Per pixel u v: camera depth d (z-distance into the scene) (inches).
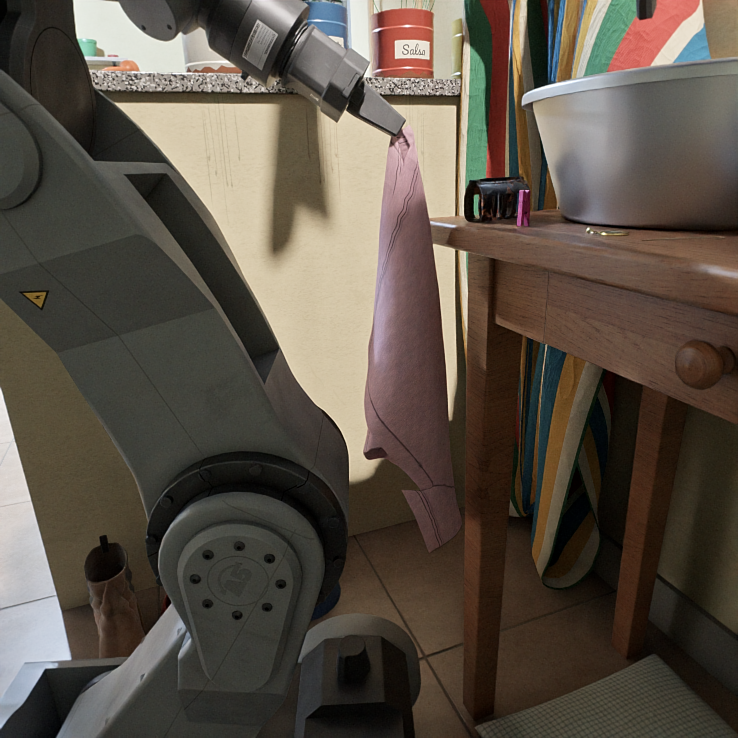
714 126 17.62
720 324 15.60
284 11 21.13
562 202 23.83
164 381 14.68
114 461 43.78
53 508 43.19
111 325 13.99
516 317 24.76
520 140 42.34
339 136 42.45
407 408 26.25
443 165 46.13
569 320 21.42
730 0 31.06
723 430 35.38
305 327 46.08
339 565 15.97
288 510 14.60
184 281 13.43
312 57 21.56
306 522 14.83
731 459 35.16
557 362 36.04
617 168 20.03
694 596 39.41
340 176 43.39
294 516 14.60
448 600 45.74
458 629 42.85
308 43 21.41
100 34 151.74
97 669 24.42
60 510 43.43
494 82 43.99
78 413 41.74
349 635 29.94
